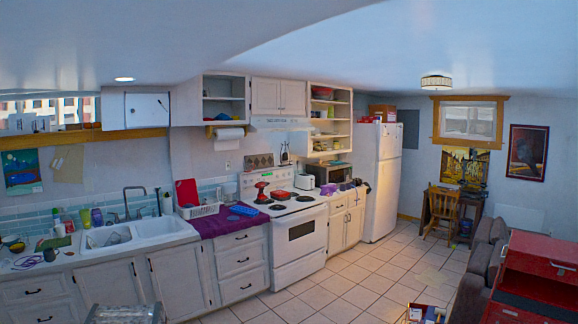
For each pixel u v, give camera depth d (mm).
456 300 1589
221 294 2050
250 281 2258
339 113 3582
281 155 3122
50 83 1153
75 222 1693
